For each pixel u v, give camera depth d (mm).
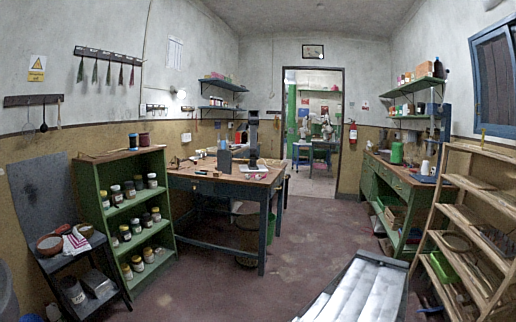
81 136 1007
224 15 2373
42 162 747
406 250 1267
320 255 1792
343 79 2824
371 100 2762
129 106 1372
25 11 386
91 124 1071
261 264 1507
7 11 272
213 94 2616
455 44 892
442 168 963
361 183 2844
